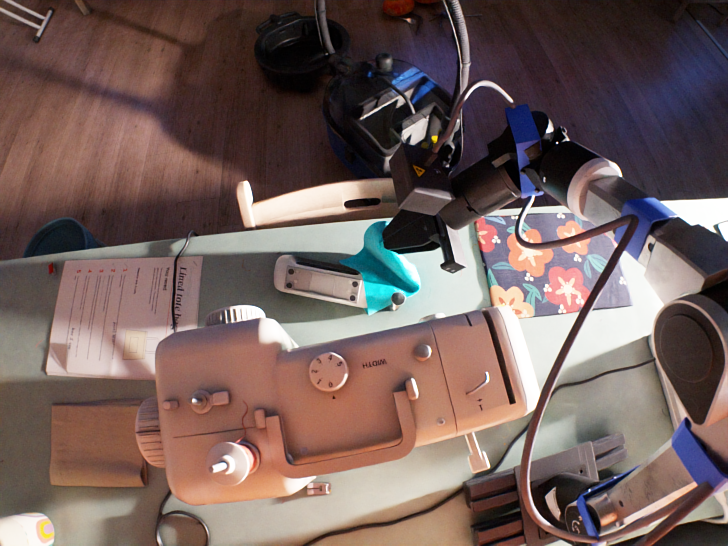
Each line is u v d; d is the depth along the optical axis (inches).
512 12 81.01
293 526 19.20
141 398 21.71
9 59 78.25
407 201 14.92
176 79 71.44
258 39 66.54
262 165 62.87
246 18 78.83
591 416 21.31
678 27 84.56
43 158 64.85
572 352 22.87
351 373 11.75
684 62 78.32
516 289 24.38
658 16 86.08
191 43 75.91
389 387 11.59
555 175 12.75
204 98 69.03
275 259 25.21
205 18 79.54
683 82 75.09
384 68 51.75
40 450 20.04
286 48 73.33
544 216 26.39
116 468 19.57
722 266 7.31
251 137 65.14
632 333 23.24
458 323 12.42
